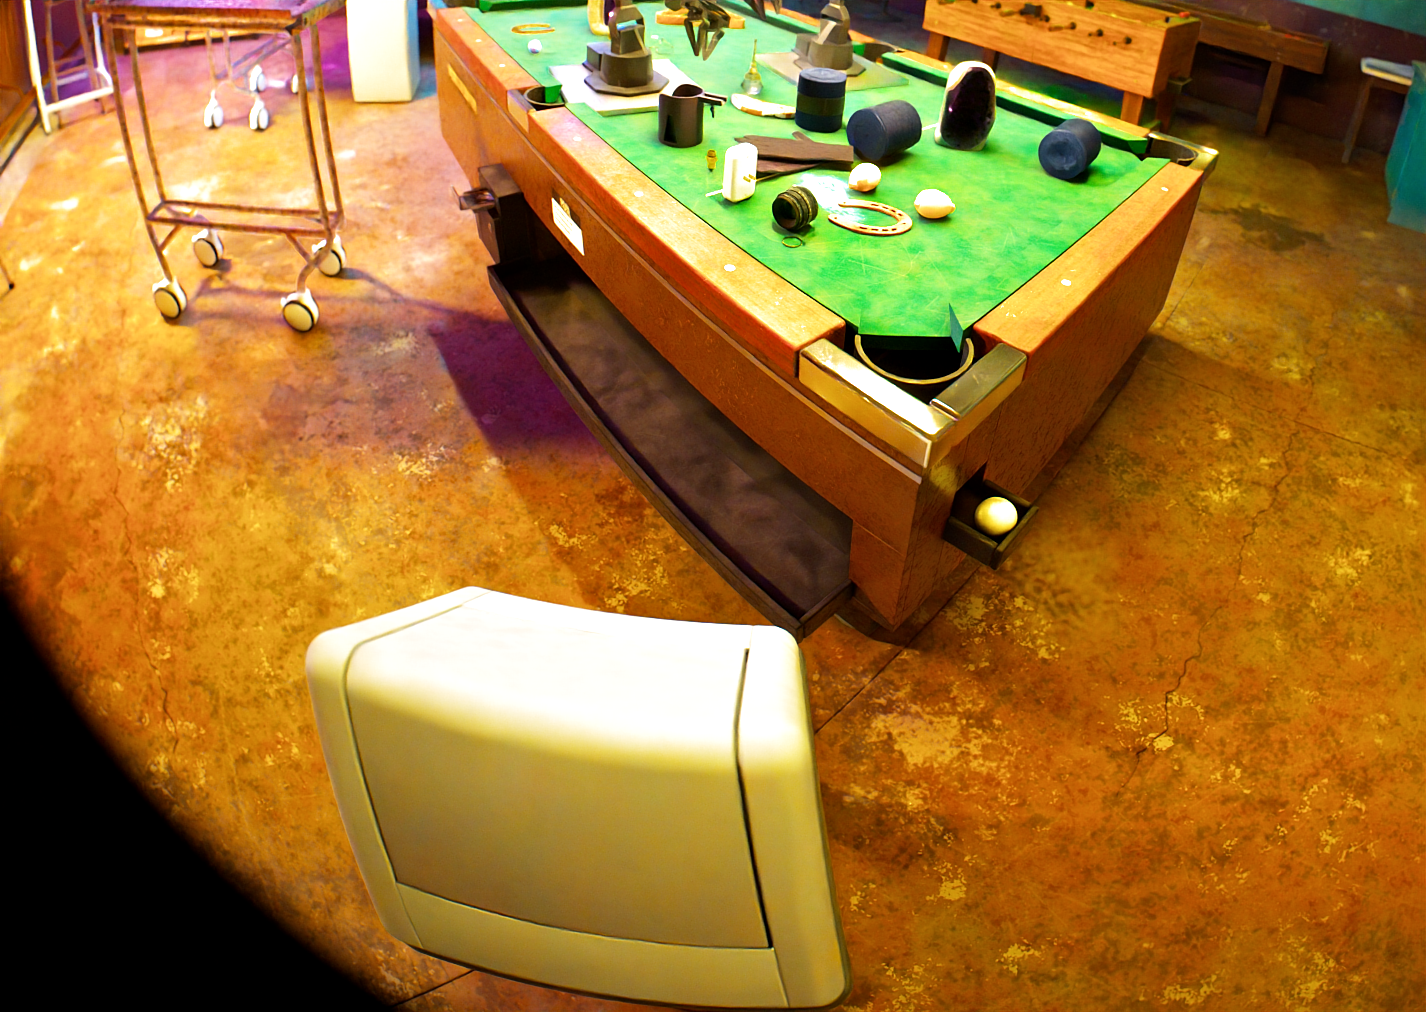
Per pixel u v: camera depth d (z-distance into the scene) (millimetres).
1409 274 2707
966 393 652
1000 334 773
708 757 203
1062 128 1404
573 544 901
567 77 1384
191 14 763
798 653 411
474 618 281
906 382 655
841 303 779
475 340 1333
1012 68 5565
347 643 157
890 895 400
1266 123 4744
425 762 127
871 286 894
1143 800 592
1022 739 718
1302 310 2331
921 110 1710
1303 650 890
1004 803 588
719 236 863
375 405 974
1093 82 5566
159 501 365
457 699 168
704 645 360
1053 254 1001
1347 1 4845
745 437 980
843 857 454
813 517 850
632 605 821
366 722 123
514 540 847
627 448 892
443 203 1864
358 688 135
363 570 596
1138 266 1229
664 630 379
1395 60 4668
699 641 367
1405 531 1196
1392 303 2421
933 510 682
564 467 1078
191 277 916
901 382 656
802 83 1412
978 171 1380
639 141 1185
